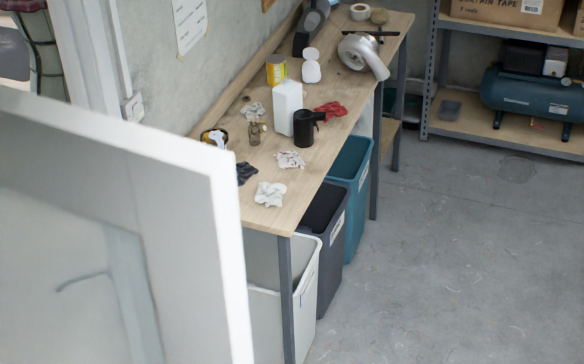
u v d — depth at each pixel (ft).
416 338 10.348
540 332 10.355
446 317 10.610
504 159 13.266
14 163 2.977
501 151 13.442
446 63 14.156
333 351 10.228
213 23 8.923
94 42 6.754
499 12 11.956
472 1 12.020
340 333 10.457
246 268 10.244
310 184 8.452
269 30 10.564
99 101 7.121
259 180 8.536
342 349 10.248
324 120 9.365
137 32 7.437
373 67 9.868
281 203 8.201
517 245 11.643
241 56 9.861
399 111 12.356
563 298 10.803
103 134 2.669
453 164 13.207
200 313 2.963
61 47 6.897
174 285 2.937
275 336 9.366
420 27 14.065
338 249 10.483
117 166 2.684
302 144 8.928
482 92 13.112
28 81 15.777
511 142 13.101
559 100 12.605
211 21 8.865
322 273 10.061
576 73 13.484
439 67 14.122
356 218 11.126
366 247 11.720
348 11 11.558
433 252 11.589
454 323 10.524
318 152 8.893
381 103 10.871
